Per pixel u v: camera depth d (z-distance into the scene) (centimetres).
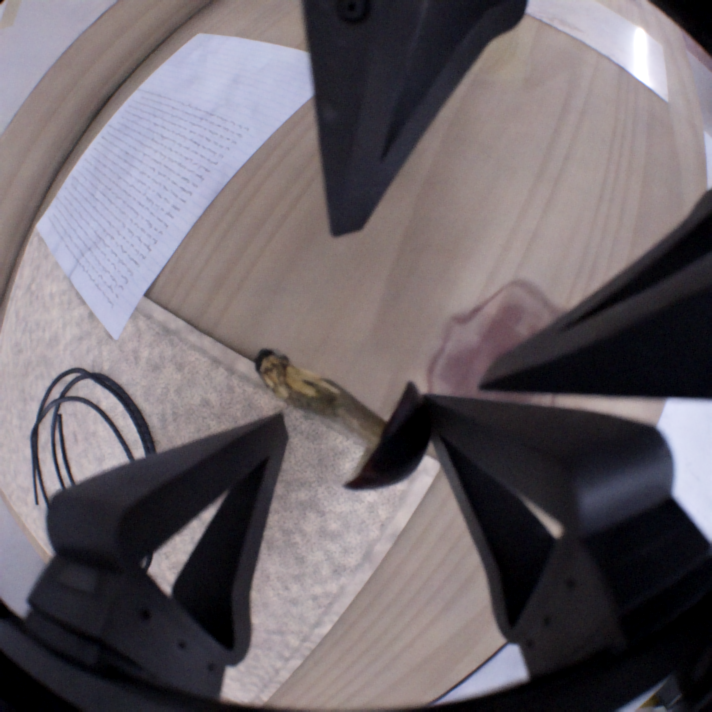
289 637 19.3
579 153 18.1
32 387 22.8
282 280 20.2
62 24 10.7
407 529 19.0
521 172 18.6
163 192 21.5
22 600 38.5
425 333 19.2
